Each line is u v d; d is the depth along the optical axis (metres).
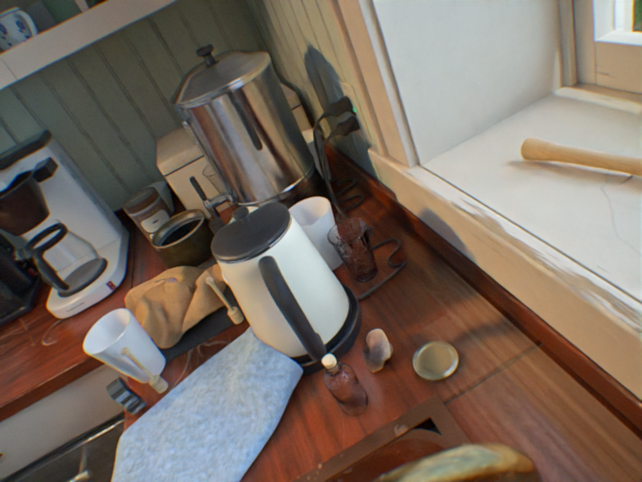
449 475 0.194
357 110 0.786
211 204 0.903
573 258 0.414
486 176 0.568
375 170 0.900
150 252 1.143
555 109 0.632
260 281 0.560
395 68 0.567
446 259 0.714
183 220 1.072
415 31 0.554
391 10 0.531
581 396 0.471
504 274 0.540
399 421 0.525
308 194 0.884
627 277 0.376
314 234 0.736
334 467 0.511
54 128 1.207
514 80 0.639
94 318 0.989
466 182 0.575
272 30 1.108
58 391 0.915
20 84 1.132
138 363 0.684
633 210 0.431
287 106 0.828
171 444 0.618
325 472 0.510
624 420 0.436
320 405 0.588
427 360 0.568
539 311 0.502
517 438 0.463
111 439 1.026
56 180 1.061
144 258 1.129
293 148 0.835
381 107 0.632
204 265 0.984
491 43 0.598
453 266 0.696
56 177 1.058
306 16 0.790
